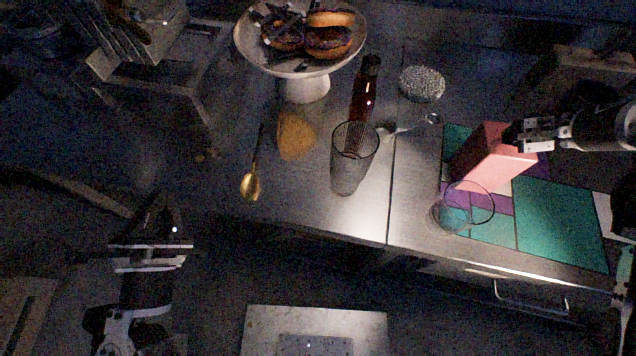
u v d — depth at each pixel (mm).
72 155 583
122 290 292
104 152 585
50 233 1410
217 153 579
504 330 1165
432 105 637
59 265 1329
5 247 1377
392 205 514
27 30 527
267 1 601
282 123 617
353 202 518
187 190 537
